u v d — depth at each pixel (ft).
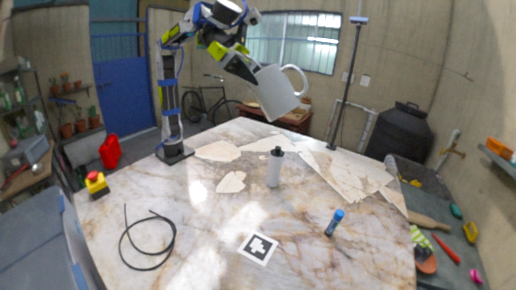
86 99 5.684
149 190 1.642
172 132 2.021
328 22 11.496
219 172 2.075
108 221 1.180
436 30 3.293
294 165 2.352
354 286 0.917
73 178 4.892
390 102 5.417
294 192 1.862
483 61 1.638
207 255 1.129
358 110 6.298
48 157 2.067
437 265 1.210
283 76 1.011
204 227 1.357
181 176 1.925
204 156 2.362
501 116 1.230
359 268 1.045
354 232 1.374
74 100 4.890
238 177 2.024
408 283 0.834
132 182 1.700
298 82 7.299
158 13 7.027
